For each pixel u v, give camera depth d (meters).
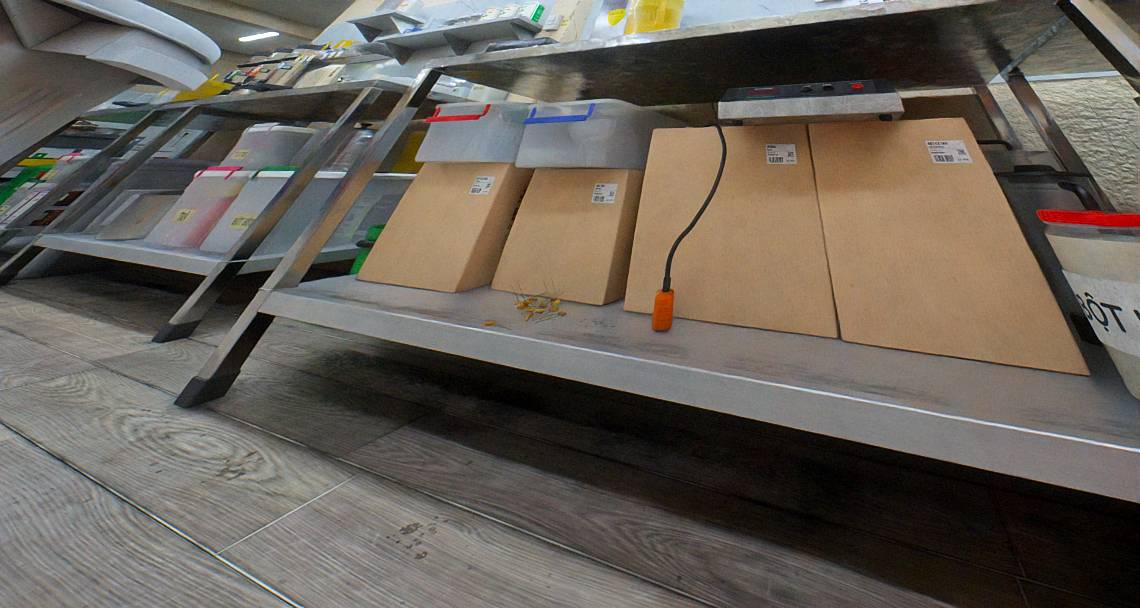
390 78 1.294
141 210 1.198
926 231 0.525
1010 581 0.326
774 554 0.346
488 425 0.524
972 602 0.309
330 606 0.298
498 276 0.694
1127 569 0.338
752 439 0.503
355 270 0.940
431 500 0.399
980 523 0.382
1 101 0.205
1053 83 1.058
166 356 0.709
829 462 0.463
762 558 0.342
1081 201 0.525
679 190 0.684
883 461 0.466
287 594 0.306
